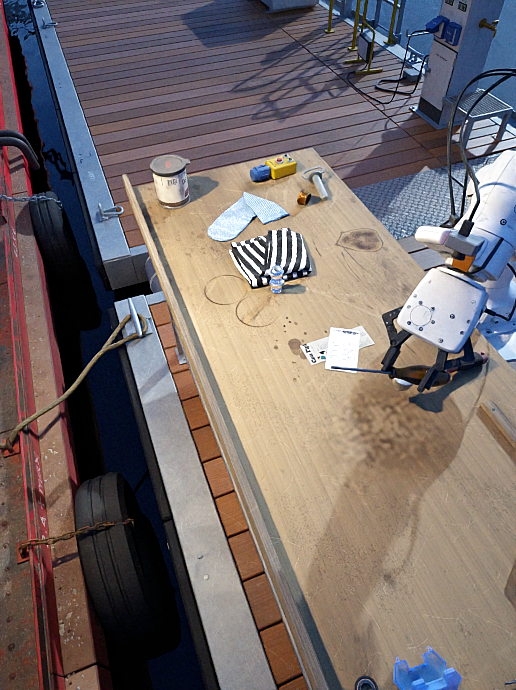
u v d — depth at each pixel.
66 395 1.997
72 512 1.792
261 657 1.409
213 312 1.195
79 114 3.610
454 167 3.055
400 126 3.419
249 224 1.418
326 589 0.793
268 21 4.830
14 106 3.934
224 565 1.572
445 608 0.772
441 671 0.719
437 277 0.697
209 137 3.361
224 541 1.620
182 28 4.740
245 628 1.457
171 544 1.628
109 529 1.663
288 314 1.186
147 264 2.587
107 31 4.721
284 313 1.189
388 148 3.228
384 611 0.771
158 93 3.821
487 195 0.660
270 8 4.965
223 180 1.569
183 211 1.465
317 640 0.747
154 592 1.956
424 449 0.950
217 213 1.455
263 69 4.084
